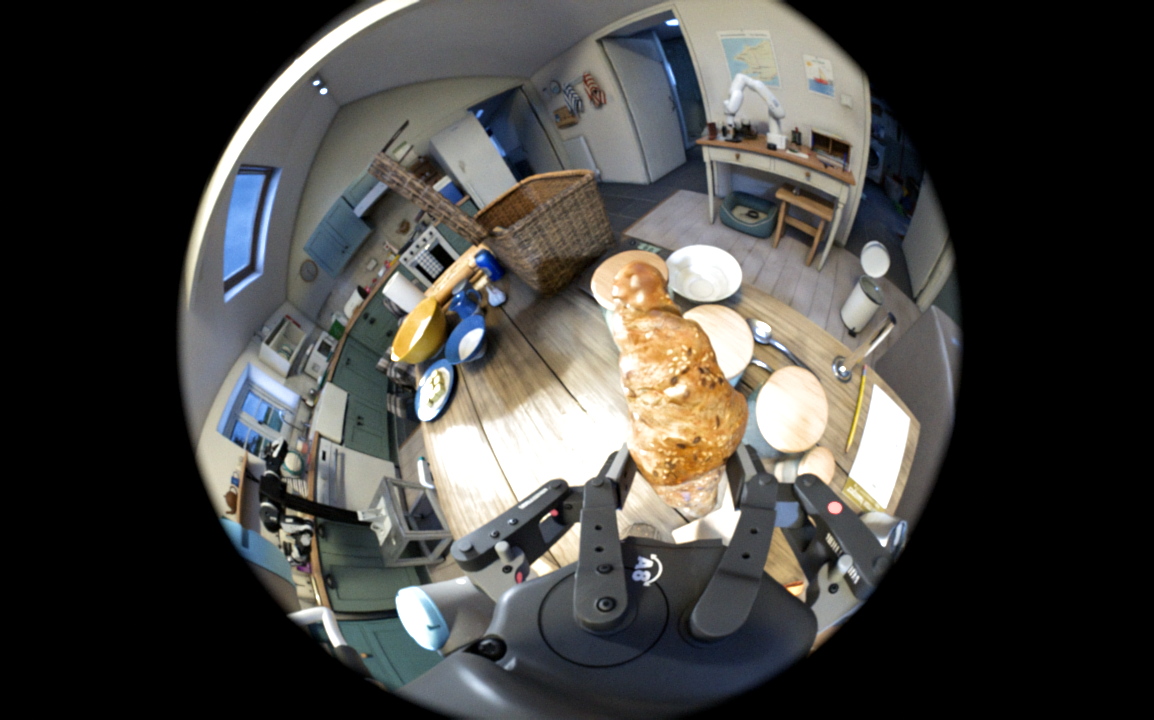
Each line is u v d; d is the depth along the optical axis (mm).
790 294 924
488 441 427
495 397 480
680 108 2089
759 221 1130
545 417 404
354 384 1553
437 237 2043
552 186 650
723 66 526
